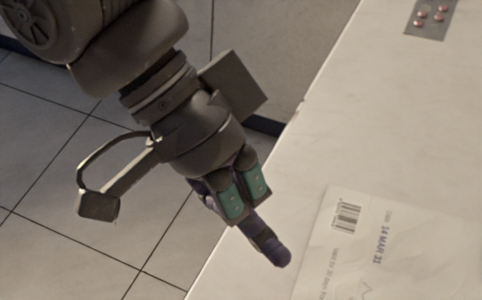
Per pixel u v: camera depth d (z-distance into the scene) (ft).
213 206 1.083
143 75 0.950
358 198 1.723
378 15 2.136
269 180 1.803
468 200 1.673
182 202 5.478
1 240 5.518
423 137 1.813
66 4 0.857
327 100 1.947
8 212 5.688
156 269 5.127
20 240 5.489
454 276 1.550
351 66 2.016
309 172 1.799
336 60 2.041
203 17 4.954
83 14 0.874
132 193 5.613
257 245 1.118
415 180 1.733
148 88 0.948
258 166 0.980
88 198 0.982
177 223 5.359
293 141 1.873
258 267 1.646
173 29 0.930
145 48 0.913
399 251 1.611
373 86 1.954
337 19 4.334
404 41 2.047
